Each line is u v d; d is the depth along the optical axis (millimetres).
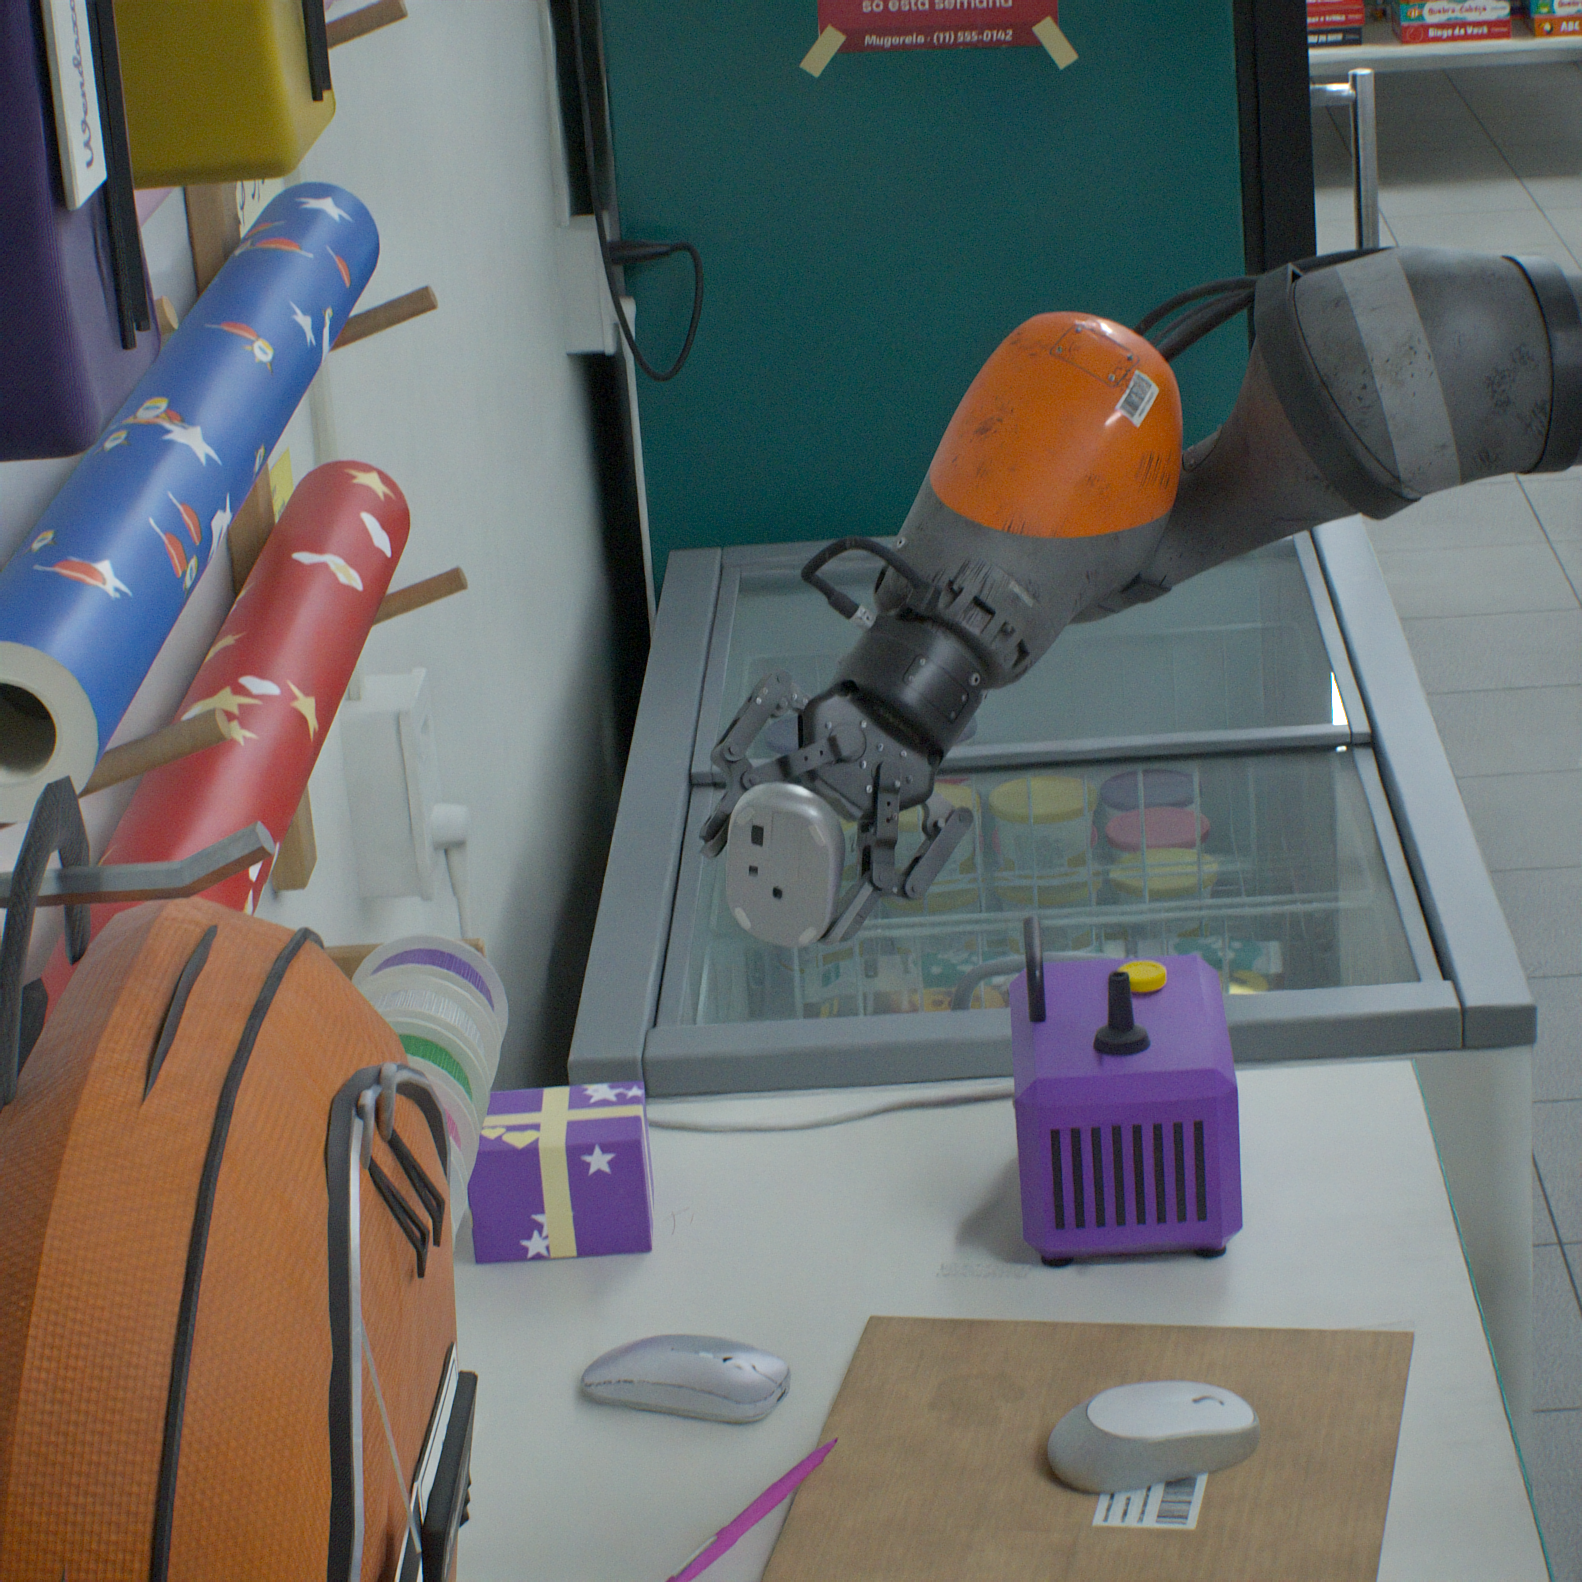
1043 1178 2133
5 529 1469
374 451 2372
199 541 1437
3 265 598
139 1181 764
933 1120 2354
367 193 2400
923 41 3454
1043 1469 1955
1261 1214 2206
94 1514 733
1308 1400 1998
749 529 3618
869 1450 1987
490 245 2994
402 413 2495
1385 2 8998
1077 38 3450
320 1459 766
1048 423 2135
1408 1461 1941
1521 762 5355
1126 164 3488
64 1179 758
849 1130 2350
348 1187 805
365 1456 785
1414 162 9008
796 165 3498
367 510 1892
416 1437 838
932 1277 2167
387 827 2209
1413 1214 2190
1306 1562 1854
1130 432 2139
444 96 2778
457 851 2242
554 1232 2215
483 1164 2200
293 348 1668
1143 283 3526
